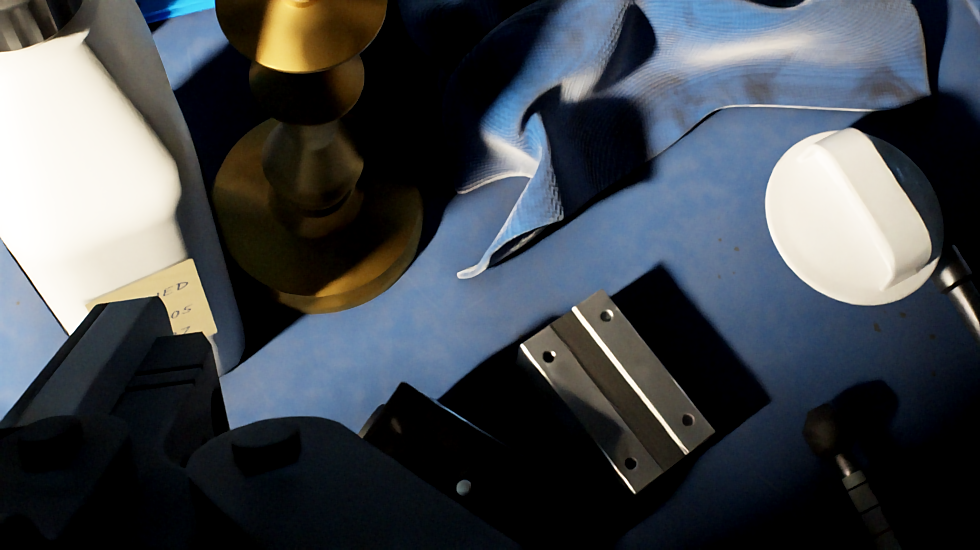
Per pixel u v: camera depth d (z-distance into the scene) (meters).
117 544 0.088
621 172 0.517
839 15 0.519
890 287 0.474
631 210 0.518
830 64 0.542
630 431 0.455
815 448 0.469
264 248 0.481
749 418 0.490
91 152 0.310
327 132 0.423
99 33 0.304
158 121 0.320
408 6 0.514
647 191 0.522
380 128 0.521
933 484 0.487
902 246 0.458
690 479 0.479
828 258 0.476
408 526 0.075
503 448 0.417
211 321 0.413
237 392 0.474
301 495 0.081
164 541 0.087
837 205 0.482
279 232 0.482
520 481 0.413
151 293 0.368
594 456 0.469
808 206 0.482
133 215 0.323
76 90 0.303
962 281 0.493
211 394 0.124
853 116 0.546
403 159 0.502
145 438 0.106
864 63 0.544
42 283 0.340
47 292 0.348
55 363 0.116
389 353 0.485
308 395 0.476
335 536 0.075
